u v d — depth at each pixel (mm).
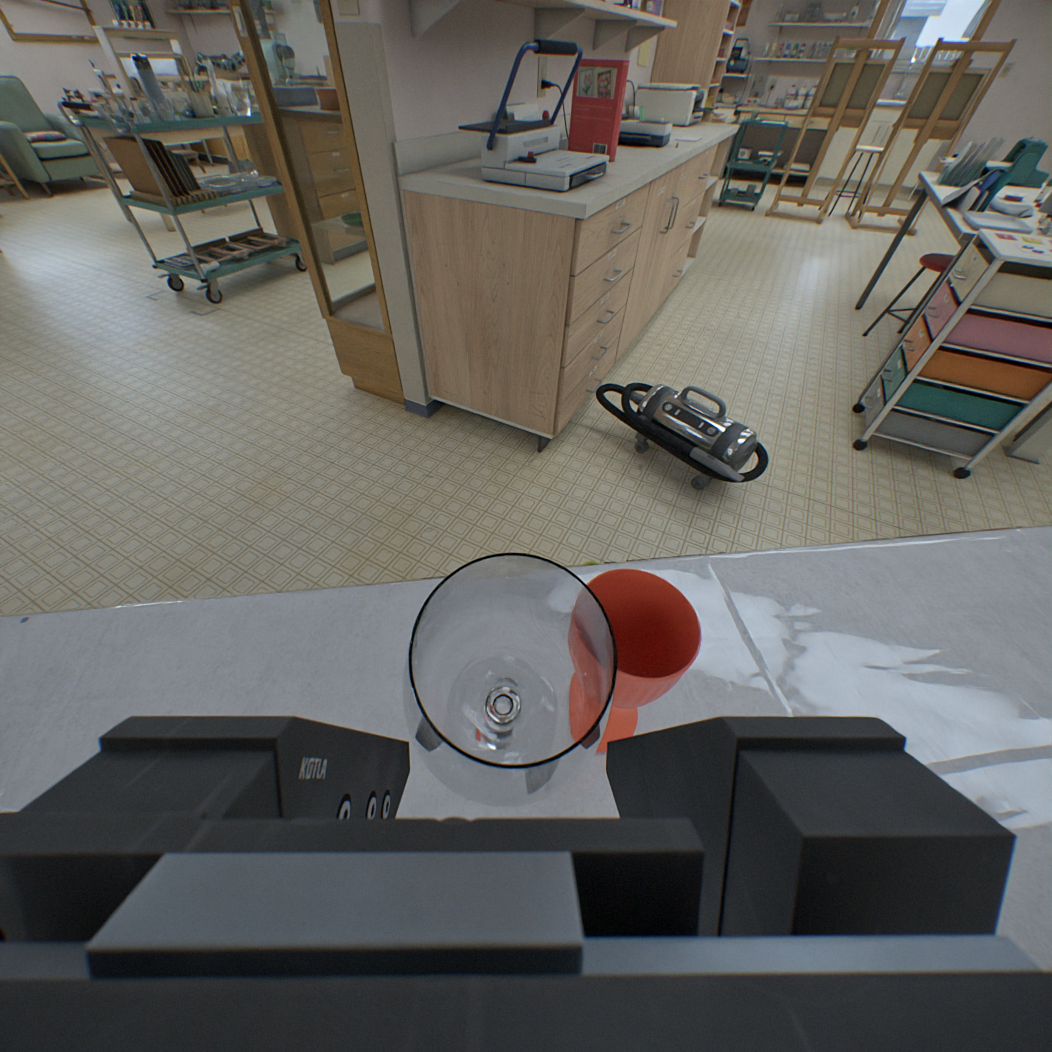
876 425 1826
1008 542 576
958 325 1528
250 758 60
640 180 1490
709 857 70
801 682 438
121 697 411
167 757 60
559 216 1221
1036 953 307
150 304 2813
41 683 418
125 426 1913
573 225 1218
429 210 1393
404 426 1965
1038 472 1851
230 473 1720
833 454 1902
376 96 1230
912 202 5586
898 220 4818
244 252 2878
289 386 2173
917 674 447
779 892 53
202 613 474
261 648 448
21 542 1458
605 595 339
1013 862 342
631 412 1762
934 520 1638
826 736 62
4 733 388
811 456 1888
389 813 120
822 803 53
